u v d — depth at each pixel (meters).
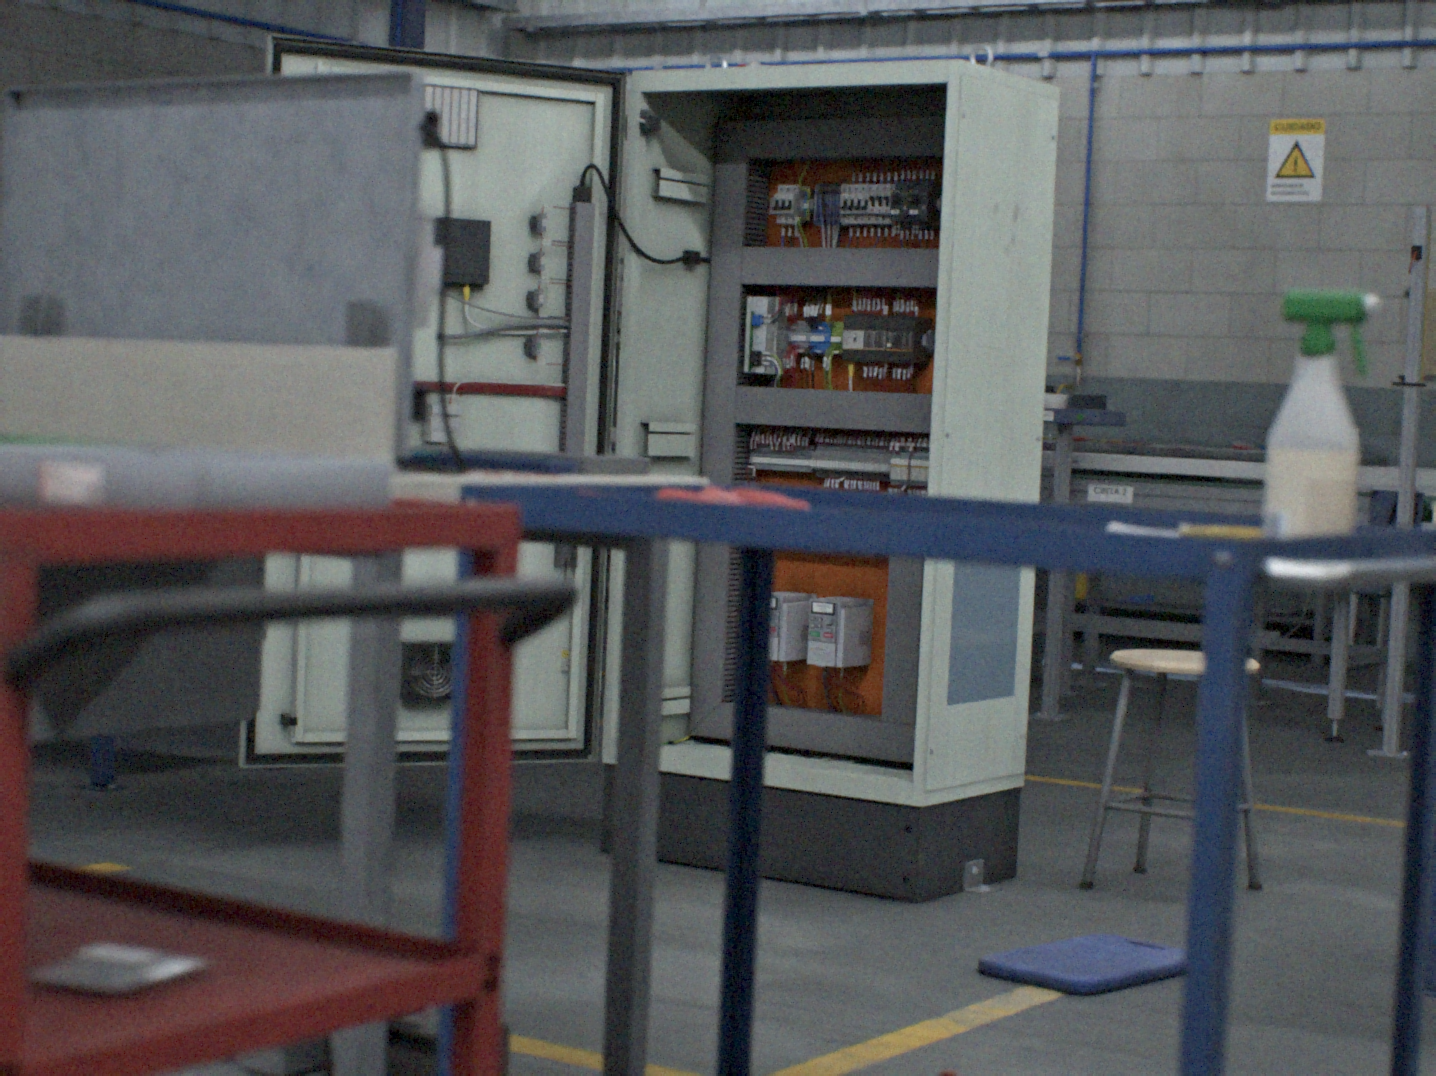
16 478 1.994
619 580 5.790
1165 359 12.204
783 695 6.055
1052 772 7.512
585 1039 4.124
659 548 3.178
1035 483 5.699
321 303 2.838
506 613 2.125
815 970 4.712
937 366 5.343
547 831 6.090
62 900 2.378
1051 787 7.204
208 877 5.321
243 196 2.898
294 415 2.778
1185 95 12.125
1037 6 12.415
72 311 3.049
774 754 5.914
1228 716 2.210
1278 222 11.889
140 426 2.903
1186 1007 2.235
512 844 5.890
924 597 5.369
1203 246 12.091
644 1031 3.220
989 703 5.590
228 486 1.919
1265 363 11.936
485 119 5.596
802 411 5.893
